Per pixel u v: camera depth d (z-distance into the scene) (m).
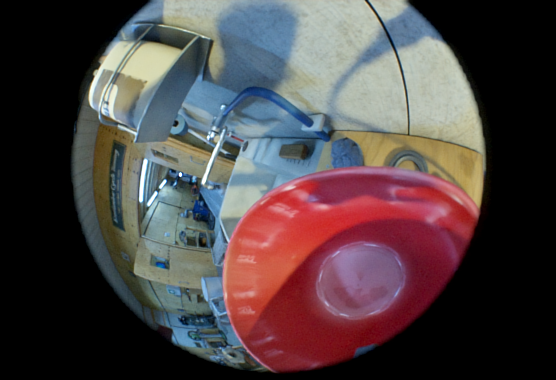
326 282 0.147
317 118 0.214
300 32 0.074
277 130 0.423
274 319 0.100
